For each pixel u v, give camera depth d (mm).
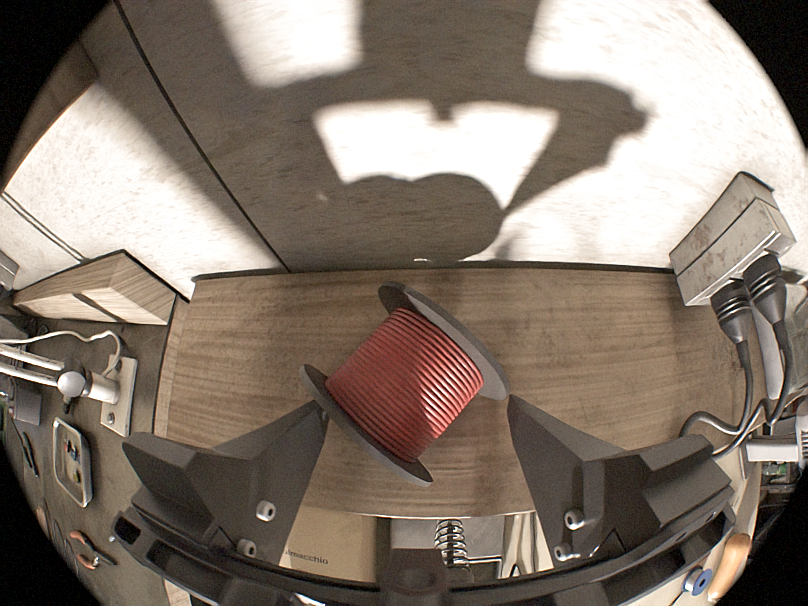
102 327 251
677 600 128
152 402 206
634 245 170
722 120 59
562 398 161
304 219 167
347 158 126
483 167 129
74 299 182
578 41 61
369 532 225
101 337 242
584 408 157
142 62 52
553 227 165
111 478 168
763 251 76
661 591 153
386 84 90
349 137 114
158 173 114
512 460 150
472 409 165
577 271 195
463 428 161
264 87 85
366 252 200
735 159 74
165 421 219
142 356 228
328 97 94
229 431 168
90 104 54
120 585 99
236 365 187
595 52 63
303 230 177
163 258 197
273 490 72
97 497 153
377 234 182
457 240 185
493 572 228
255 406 175
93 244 161
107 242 163
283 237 183
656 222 143
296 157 123
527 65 76
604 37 55
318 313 198
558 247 184
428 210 160
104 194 114
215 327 201
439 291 198
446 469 152
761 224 70
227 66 71
